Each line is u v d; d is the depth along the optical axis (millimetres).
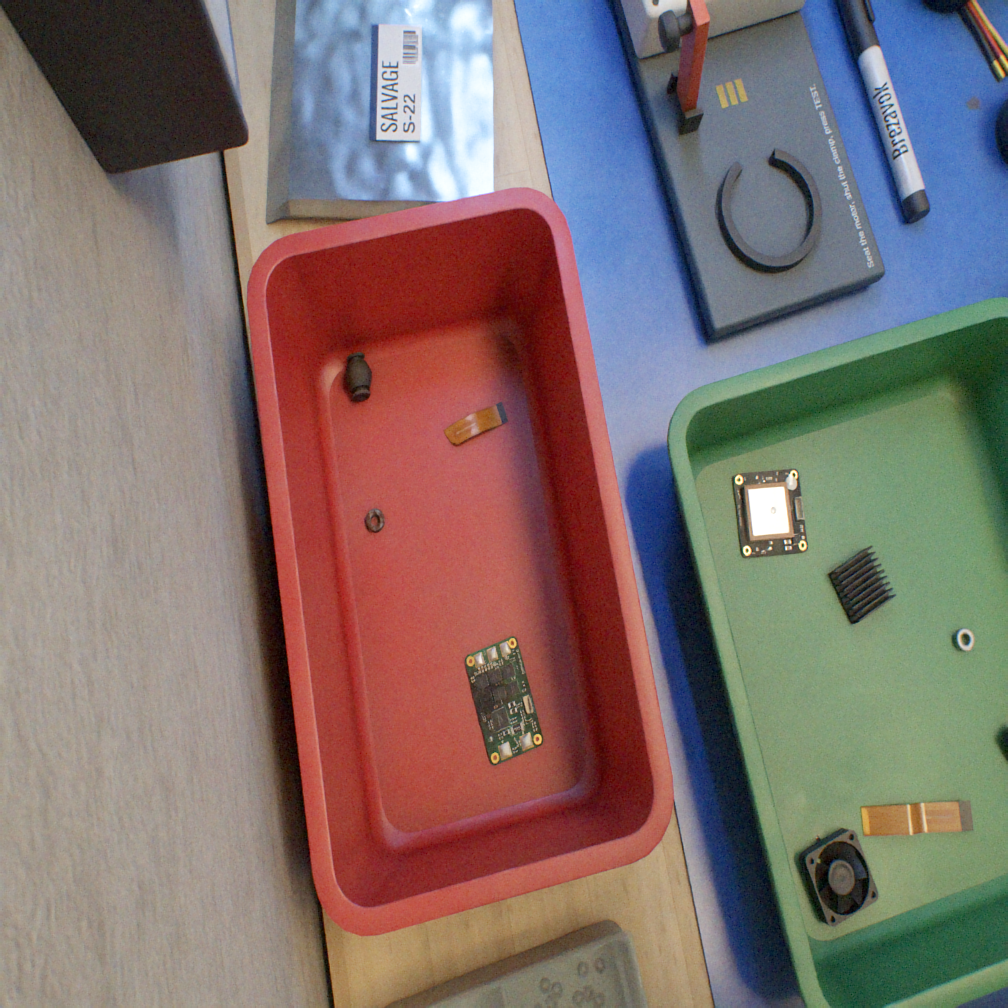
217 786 300
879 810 439
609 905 432
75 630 206
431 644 448
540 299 438
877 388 470
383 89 486
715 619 403
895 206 508
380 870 394
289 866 392
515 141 507
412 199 476
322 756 356
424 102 487
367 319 452
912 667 455
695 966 429
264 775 372
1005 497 469
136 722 235
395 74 488
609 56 518
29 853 168
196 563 320
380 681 443
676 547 465
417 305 452
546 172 505
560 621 453
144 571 261
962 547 468
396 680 444
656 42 489
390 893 358
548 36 519
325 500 447
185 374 348
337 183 476
